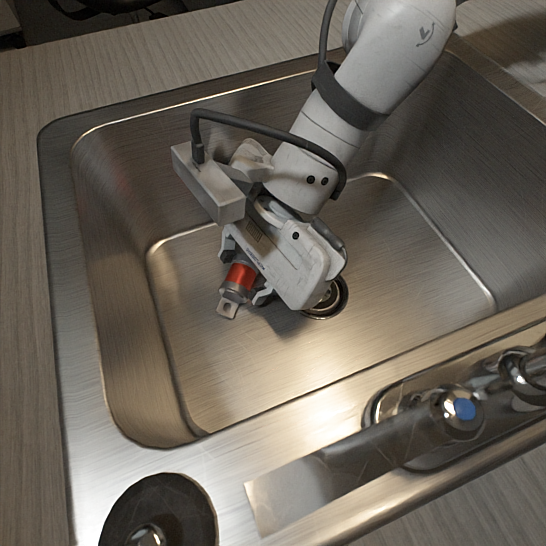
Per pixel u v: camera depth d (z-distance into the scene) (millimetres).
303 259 349
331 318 437
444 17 245
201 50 414
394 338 421
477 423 147
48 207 291
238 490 186
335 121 301
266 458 193
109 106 359
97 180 371
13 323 241
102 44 429
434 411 153
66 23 2344
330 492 132
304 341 423
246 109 392
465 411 147
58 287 252
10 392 217
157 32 440
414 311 438
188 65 399
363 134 313
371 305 444
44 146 331
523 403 167
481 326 228
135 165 397
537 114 334
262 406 387
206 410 386
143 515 175
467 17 435
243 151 335
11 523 183
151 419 272
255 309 446
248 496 127
